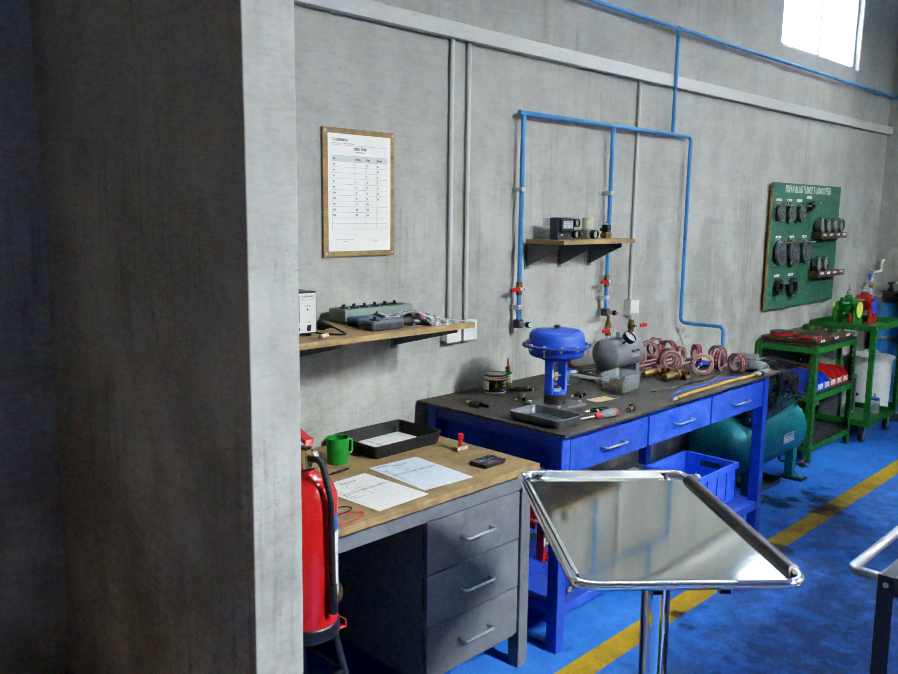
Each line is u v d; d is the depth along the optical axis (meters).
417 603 2.628
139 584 2.106
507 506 2.842
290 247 1.680
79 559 2.373
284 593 1.769
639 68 4.241
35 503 2.381
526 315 3.879
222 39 1.597
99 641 2.326
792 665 3.036
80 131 2.087
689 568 1.778
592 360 4.312
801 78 5.726
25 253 2.286
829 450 5.828
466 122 3.433
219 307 1.704
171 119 1.764
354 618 2.870
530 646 3.136
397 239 3.250
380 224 3.163
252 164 1.596
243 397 1.673
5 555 2.340
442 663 2.691
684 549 1.878
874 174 6.957
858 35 6.418
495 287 3.699
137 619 2.134
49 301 2.344
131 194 1.928
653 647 1.900
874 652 1.833
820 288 6.310
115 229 2.005
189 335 1.803
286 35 1.618
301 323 2.607
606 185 4.222
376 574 2.760
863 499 4.828
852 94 6.411
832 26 6.134
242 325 1.649
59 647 2.480
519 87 3.661
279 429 1.711
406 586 2.658
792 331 5.647
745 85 5.161
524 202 3.776
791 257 5.770
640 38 4.287
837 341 5.658
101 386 2.153
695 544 1.908
